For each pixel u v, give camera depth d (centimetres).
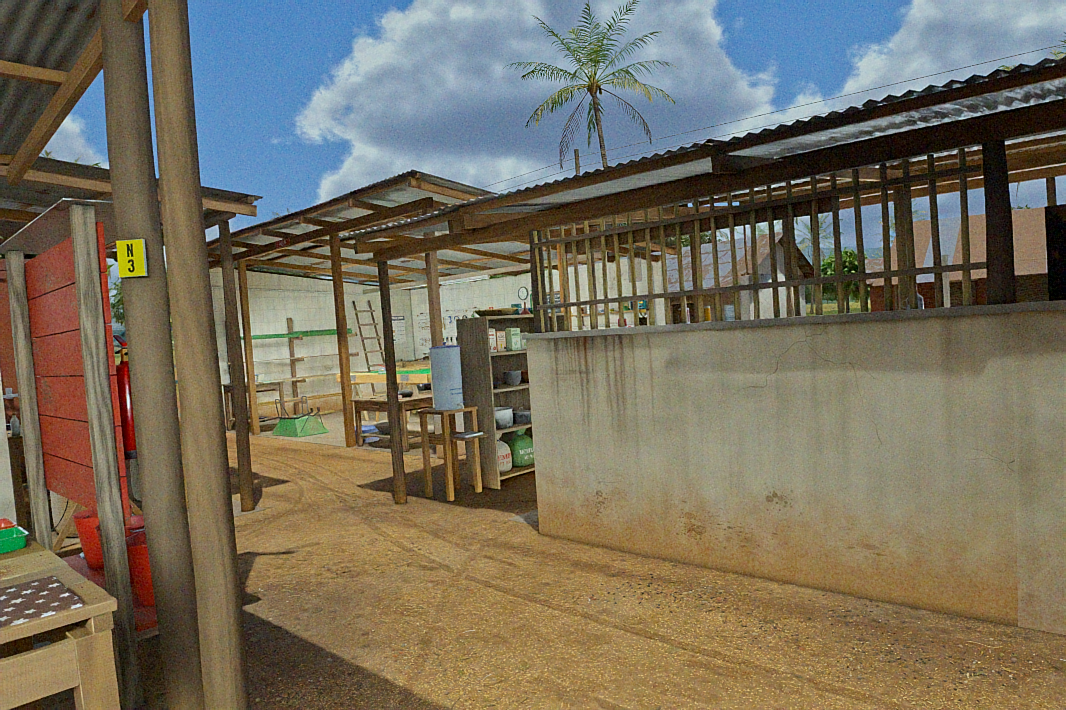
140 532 302.9
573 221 426.0
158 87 141.4
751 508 356.2
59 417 322.4
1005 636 270.9
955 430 289.5
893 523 309.3
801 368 332.9
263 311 1283.5
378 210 815.8
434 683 270.6
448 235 505.4
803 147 405.6
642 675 265.7
